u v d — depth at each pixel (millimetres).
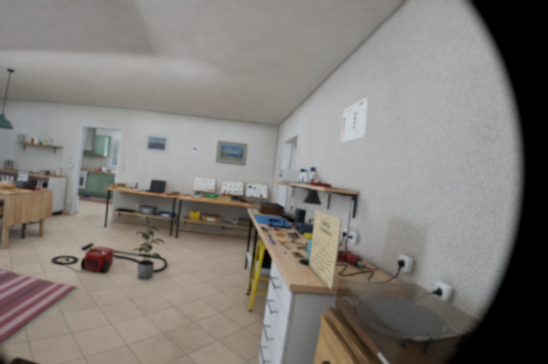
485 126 846
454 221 963
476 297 774
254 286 2485
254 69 2803
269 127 5514
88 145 8900
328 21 1768
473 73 907
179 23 2037
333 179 2331
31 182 3462
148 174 5510
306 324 1145
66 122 5545
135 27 2150
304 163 3314
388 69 1583
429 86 1191
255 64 2673
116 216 5496
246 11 1787
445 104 1075
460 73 983
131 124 5534
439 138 1103
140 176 5511
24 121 5553
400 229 1319
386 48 1617
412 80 1331
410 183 1285
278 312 1326
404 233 1281
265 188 5428
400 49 1455
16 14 1938
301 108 3786
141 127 5531
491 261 744
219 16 1887
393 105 1506
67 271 2754
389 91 1560
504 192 735
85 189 8479
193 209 5490
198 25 2043
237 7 1752
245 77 3065
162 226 5477
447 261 966
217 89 3629
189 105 4716
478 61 873
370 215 1644
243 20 1906
